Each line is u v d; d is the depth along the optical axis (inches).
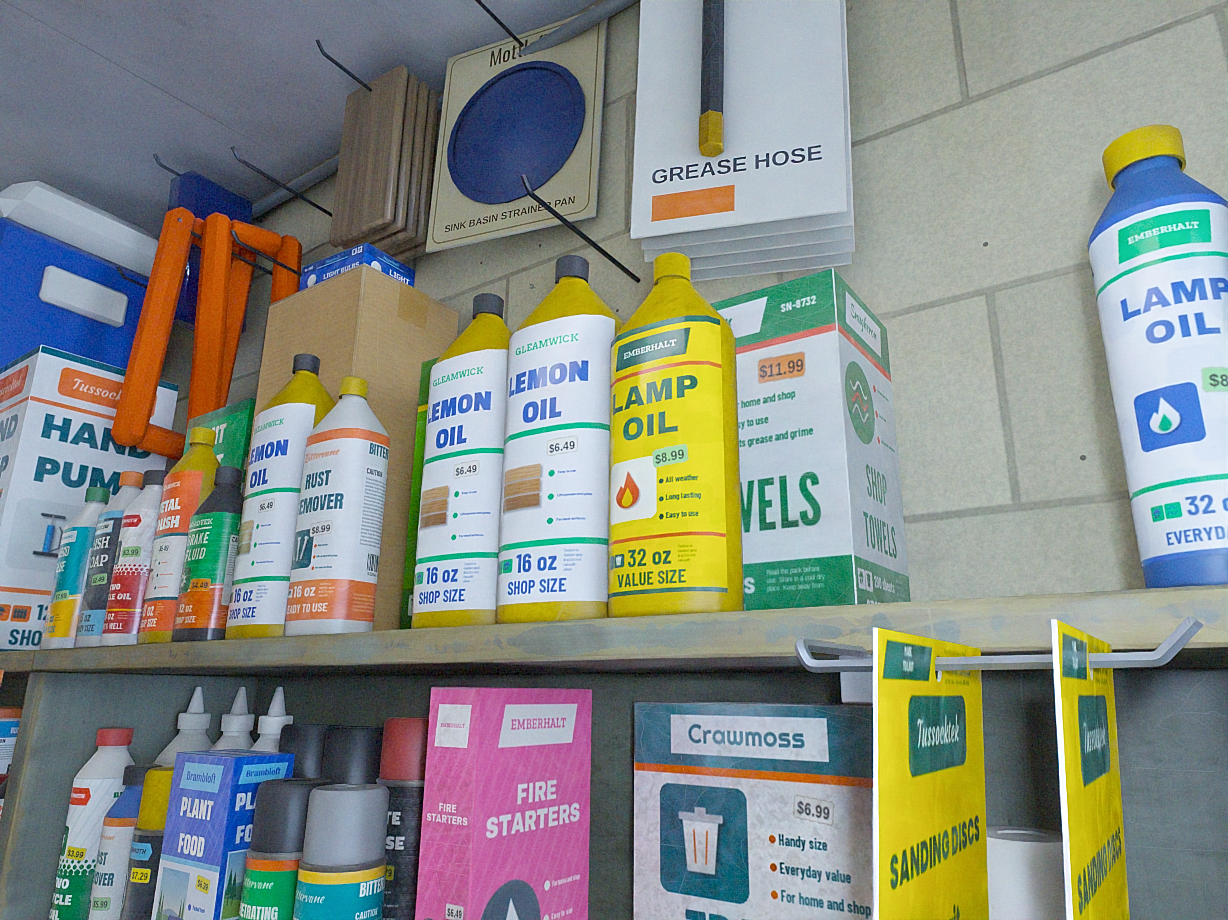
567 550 21.05
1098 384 26.46
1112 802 11.51
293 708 43.33
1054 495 26.46
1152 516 14.19
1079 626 13.54
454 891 21.04
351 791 25.21
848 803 21.57
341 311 39.33
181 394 64.56
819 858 21.68
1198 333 14.13
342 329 38.92
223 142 56.89
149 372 48.83
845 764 21.85
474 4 45.29
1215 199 14.82
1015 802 23.15
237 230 52.99
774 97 30.32
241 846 27.98
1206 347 14.03
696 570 18.71
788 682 27.84
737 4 31.96
